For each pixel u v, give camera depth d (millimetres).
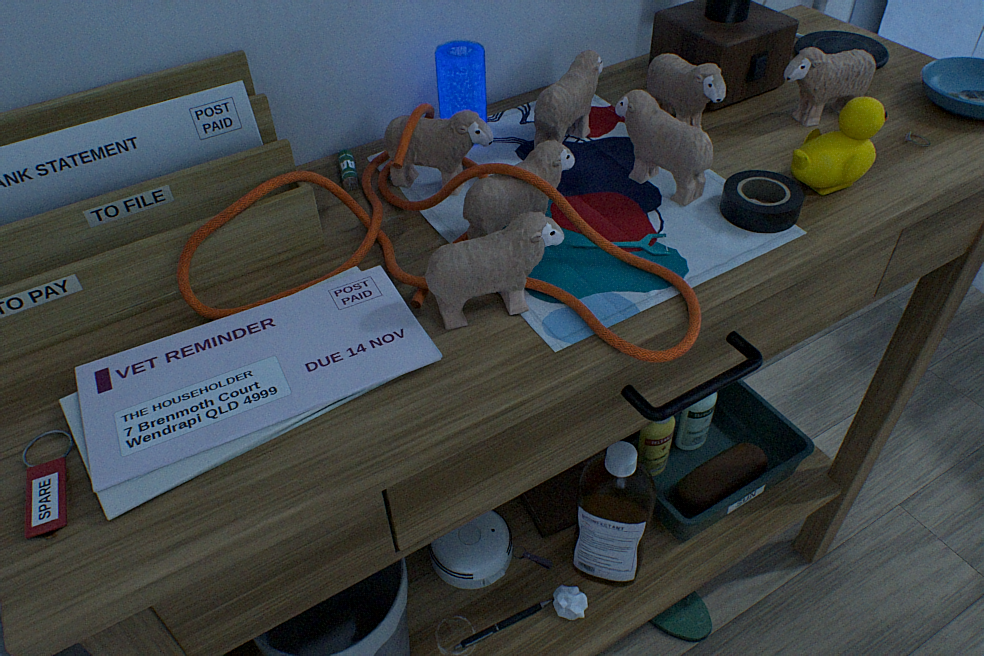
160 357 507
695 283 558
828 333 1635
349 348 506
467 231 587
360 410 483
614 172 668
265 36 622
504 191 554
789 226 598
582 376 506
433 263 502
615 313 538
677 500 1085
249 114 585
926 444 1414
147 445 453
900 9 2227
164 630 464
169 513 432
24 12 526
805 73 677
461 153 621
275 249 587
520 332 529
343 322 525
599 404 583
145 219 557
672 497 1108
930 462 1384
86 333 545
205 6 585
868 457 1049
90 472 441
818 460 1149
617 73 811
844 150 610
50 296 514
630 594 1006
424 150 627
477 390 491
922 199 625
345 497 449
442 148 621
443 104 709
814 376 1547
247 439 457
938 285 848
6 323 509
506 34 742
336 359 499
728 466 1095
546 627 978
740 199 598
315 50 651
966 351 1581
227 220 543
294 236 589
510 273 510
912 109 733
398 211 641
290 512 431
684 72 675
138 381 492
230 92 572
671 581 1017
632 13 808
